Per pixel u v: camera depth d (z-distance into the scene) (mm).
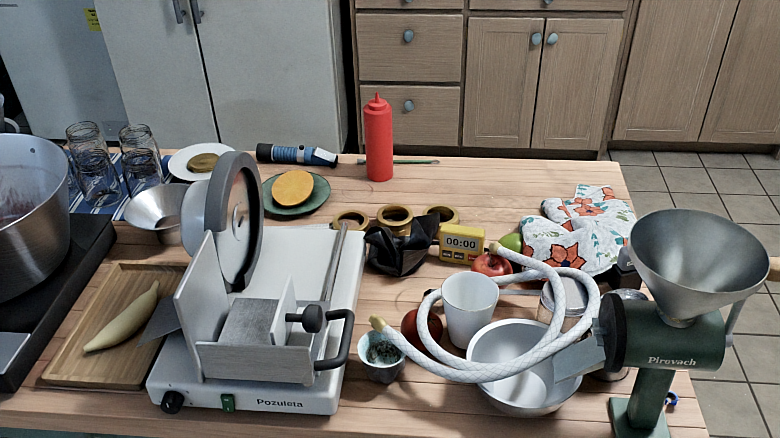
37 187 1159
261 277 1051
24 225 949
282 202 1273
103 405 938
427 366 893
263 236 1134
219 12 2517
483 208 1286
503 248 1072
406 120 2902
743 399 1997
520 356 882
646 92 2848
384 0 2588
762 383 2044
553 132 2883
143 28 2584
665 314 745
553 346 856
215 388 884
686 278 769
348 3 2941
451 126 2900
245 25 2539
